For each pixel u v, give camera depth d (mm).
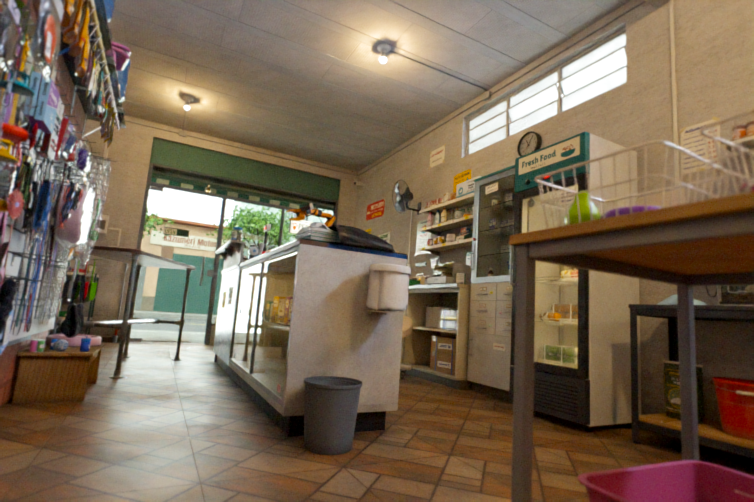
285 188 6586
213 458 1588
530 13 3252
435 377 3870
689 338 1179
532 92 3898
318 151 6376
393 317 2200
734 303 1960
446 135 4945
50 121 1588
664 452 2099
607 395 2464
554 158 2779
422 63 3972
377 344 2141
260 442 1814
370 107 4911
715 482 1010
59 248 2364
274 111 5176
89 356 2307
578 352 2444
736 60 2413
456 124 4794
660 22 2837
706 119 2513
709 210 599
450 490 1446
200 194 6009
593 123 3200
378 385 2123
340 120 5299
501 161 4052
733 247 804
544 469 1725
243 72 4363
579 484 1586
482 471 1651
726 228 592
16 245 1827
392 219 5868
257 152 6372
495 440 2100
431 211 4744
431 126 5267
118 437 1750
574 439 2225
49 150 1811
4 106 1004
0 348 1570
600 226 746
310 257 2015
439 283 3899
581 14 3224
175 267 4179
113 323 3353
